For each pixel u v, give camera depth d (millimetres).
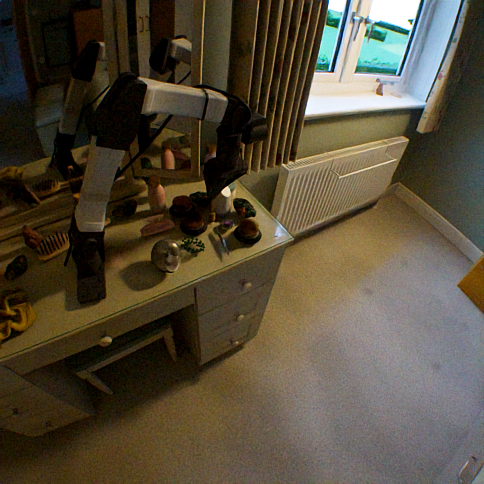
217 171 695
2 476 715
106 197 541
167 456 957
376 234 1995
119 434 988
